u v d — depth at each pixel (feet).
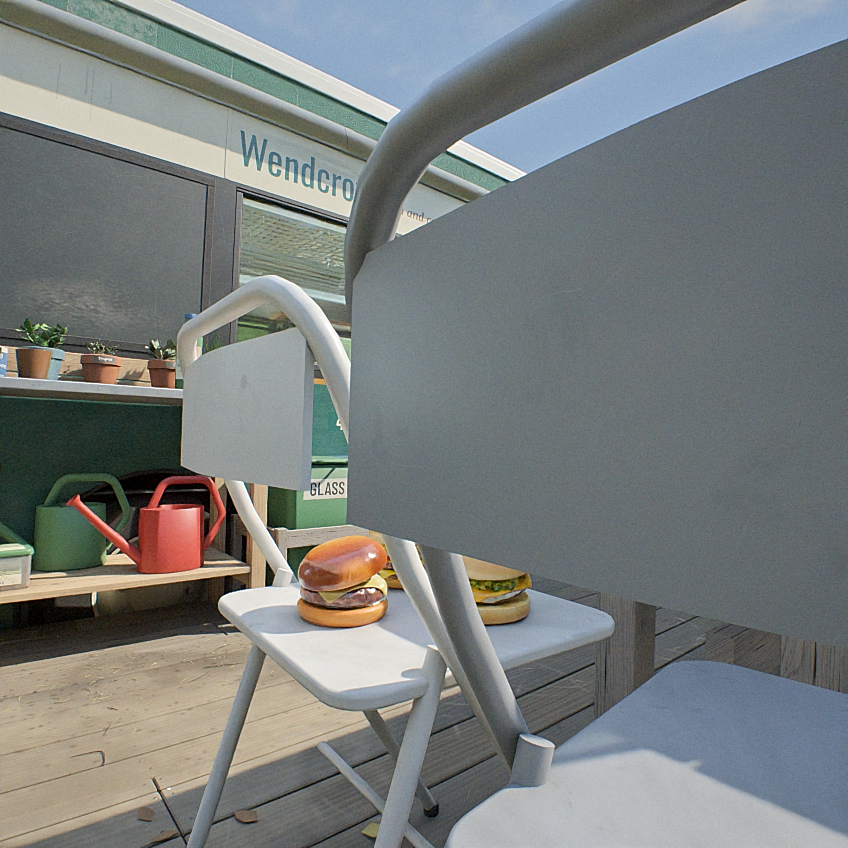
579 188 0.489
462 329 0.611
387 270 0.741
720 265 0.391
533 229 0.532
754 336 0.373
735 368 0.382
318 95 7.941
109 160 6.472
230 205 7.451
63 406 6.164
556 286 0.506
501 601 1.997
